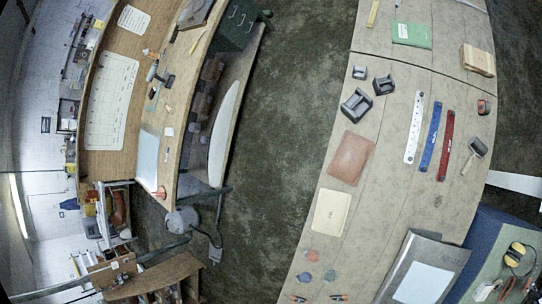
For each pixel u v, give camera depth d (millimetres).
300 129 1726
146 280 1430
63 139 2282
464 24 565
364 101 727
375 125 768
